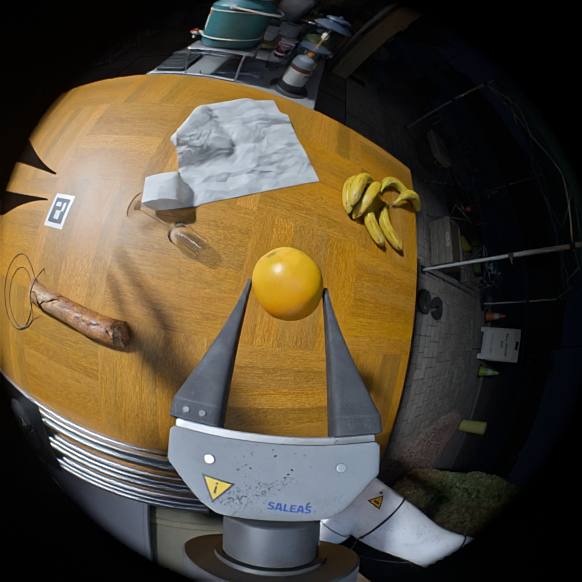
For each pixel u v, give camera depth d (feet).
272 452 0.302
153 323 1.203
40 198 0.417
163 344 1.219
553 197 4.166
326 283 1.751
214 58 1.586
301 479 0.270
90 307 0.998
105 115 0.927
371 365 1.908
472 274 8.884
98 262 1.041
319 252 1.744
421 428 6.418
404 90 9.179
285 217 1.641
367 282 1.938
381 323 1.986
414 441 6.228
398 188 2.206
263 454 0.297
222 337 0.471
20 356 0.531
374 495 0.752
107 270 1.073
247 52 1.281
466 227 9.128
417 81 10.157
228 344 0.461
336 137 1.963
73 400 0.813
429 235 6.983
